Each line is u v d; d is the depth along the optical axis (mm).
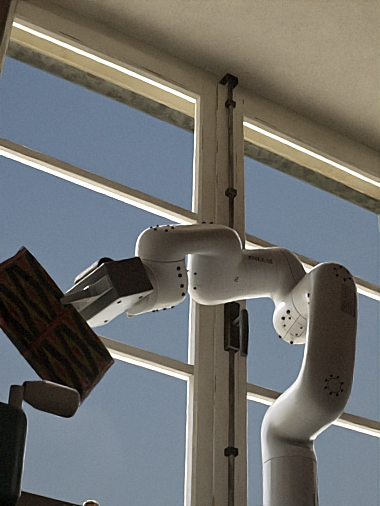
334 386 1311
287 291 1524
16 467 505
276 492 1312
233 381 1808
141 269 1356
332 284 1414
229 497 1668
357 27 2191
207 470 1697
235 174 2140
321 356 1332
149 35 2232
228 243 1461
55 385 609
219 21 2192
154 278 1400
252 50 2263
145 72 2180
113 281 1311
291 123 2366
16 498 499
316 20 2179
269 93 2378
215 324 1880
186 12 2172
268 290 1527
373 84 2339
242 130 2247
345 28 2195
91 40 2129
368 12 2152
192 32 2222
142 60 2187
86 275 1365
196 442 1717
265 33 2218
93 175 1928
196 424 1739
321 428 1338
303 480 1318
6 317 1183
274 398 1879
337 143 2429
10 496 495
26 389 599
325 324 1366
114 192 1948
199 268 1469
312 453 1355
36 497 1024
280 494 1307
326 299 1395
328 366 1324
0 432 510
